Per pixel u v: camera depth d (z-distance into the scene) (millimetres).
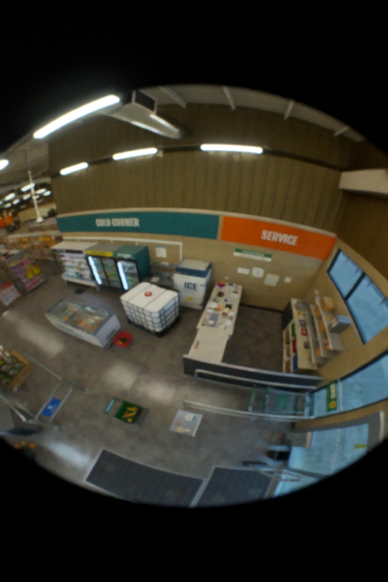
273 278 4433
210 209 3709
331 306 2821
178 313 4728
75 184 3802
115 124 2209
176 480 1497
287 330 4370
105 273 5257
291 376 2471
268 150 2267
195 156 2766
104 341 3824
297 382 2632
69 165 3261
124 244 4985
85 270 5881
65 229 5167
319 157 2002
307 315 3615
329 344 2442
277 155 2309
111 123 2163
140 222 4340
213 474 1629
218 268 4824
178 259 4973
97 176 3531
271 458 1706
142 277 5110
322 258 3613
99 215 4440
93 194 4006
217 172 2964
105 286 5753
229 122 1948
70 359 3611
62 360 3543
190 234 4258
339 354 2260
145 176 3373
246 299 5349
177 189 3508
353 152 1534
